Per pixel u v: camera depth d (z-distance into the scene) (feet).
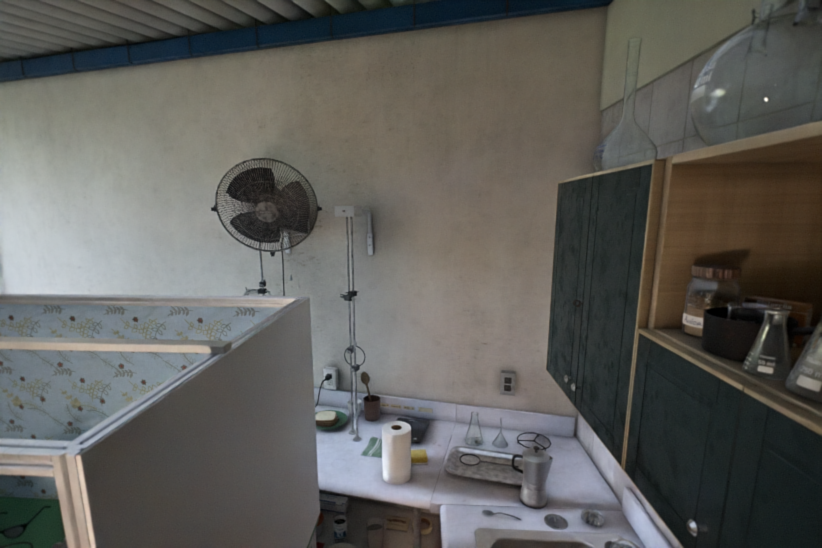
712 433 2.019
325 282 7.511
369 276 7.261
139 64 7.668
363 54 6.601
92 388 4.984
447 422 7.268
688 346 2.315
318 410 7.740
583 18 5.721
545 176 6.213
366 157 6.891
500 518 4.987
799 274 2.553
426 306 7.081
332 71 6.783
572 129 6.004
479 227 6.606
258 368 3.222
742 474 1.821
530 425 6.911
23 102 8.622
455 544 4.602
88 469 1.630
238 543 2.913
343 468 5.981
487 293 6.763
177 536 2.209
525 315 6.663
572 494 5.401
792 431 1.575
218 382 2.619
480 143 6.374
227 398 2.737
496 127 6.271
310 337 4.595
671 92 4.216
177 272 8.356
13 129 8.828
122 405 4.996
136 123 7.975
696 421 2.130
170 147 7.869
